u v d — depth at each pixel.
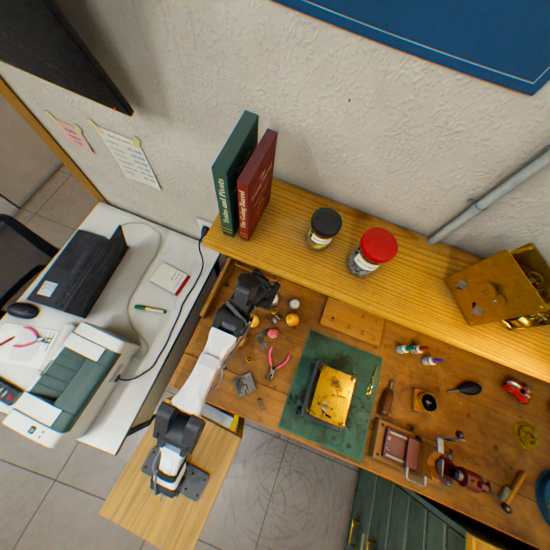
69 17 0.534
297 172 0.659
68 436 0.853
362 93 0.449
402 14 0.353
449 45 0.362
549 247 0.592
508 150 0.449
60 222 2.002
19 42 0.488
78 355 0.920
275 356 0.959
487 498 0.877
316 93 0.476
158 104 0.632
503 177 0.490
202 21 0.446
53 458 1.505
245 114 0.474
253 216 0.568
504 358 0.592
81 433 0.920
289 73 0.463
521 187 0.496
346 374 0.862
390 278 0.632
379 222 0.687
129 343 0.964
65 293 1.091
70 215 2.031
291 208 0.672
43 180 2.086
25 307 1.047
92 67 0.466
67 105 0.764
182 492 0.769
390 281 0.629
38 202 2.040
